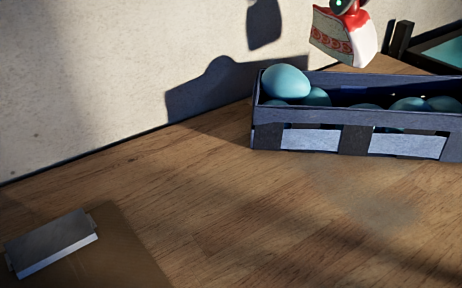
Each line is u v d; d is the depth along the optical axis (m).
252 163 0.533
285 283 0.380
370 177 0.505
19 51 0.441
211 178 0.509
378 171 0.514
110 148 0.567
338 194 0.480
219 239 0.426
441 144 0.504
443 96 0.549
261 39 0.649
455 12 0.988
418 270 0.389
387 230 0.432
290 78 0.541
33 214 0.461
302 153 0.549
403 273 0.387
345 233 0.430
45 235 0.411
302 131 0.523
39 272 0.392
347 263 0.398
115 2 0.475
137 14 0.499
